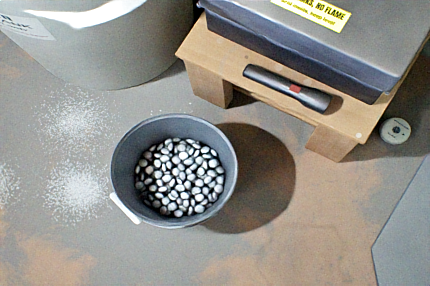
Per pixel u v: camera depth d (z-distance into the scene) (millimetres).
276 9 1202
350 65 1227
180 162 1740
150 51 1629
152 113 1845
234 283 1767
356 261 1768
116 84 1790
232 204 1800
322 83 1437
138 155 1725
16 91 1864
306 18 1198
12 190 1820
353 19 1196
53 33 1339
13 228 1804
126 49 1530
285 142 1823
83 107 1852
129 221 1799
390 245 1754
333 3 1202
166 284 1770
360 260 1768
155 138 1716
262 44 1374
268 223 1789
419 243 1753
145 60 1670
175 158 1736
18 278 1782
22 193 1818
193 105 1846
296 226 1786
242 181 1809
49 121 1848
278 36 1262
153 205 1722
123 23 1375
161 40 1617
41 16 1237
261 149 1822
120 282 1774
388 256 1749
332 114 1426
